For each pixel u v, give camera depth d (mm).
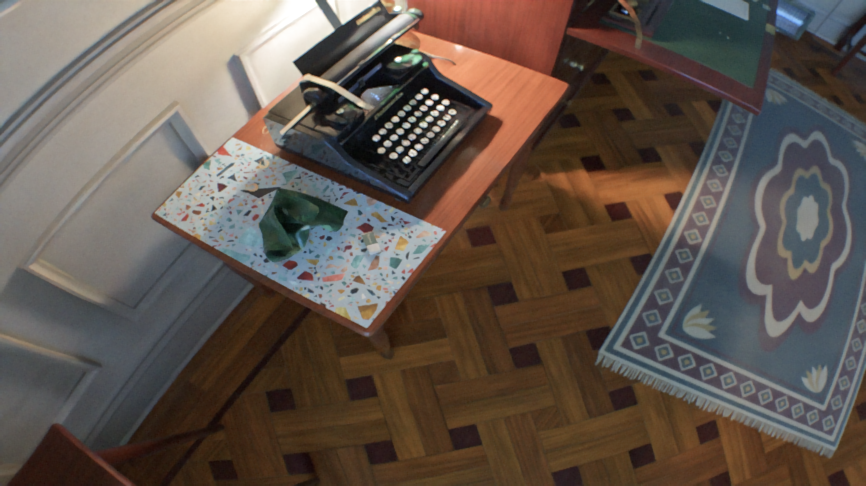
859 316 1495
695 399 1398
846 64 2205
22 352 788
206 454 1312
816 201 1729
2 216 632
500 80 1082
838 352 1434
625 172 1772
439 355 1474
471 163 979
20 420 847
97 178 790
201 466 1292
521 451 1340
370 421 1381
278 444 1340
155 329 1249
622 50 1050
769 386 1395
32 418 886
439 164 937
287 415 1383
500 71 1095
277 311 1530
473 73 1091
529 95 1063
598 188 1739
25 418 862
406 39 1108
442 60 1109
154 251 1082
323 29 1122
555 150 1810
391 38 893
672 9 1138
